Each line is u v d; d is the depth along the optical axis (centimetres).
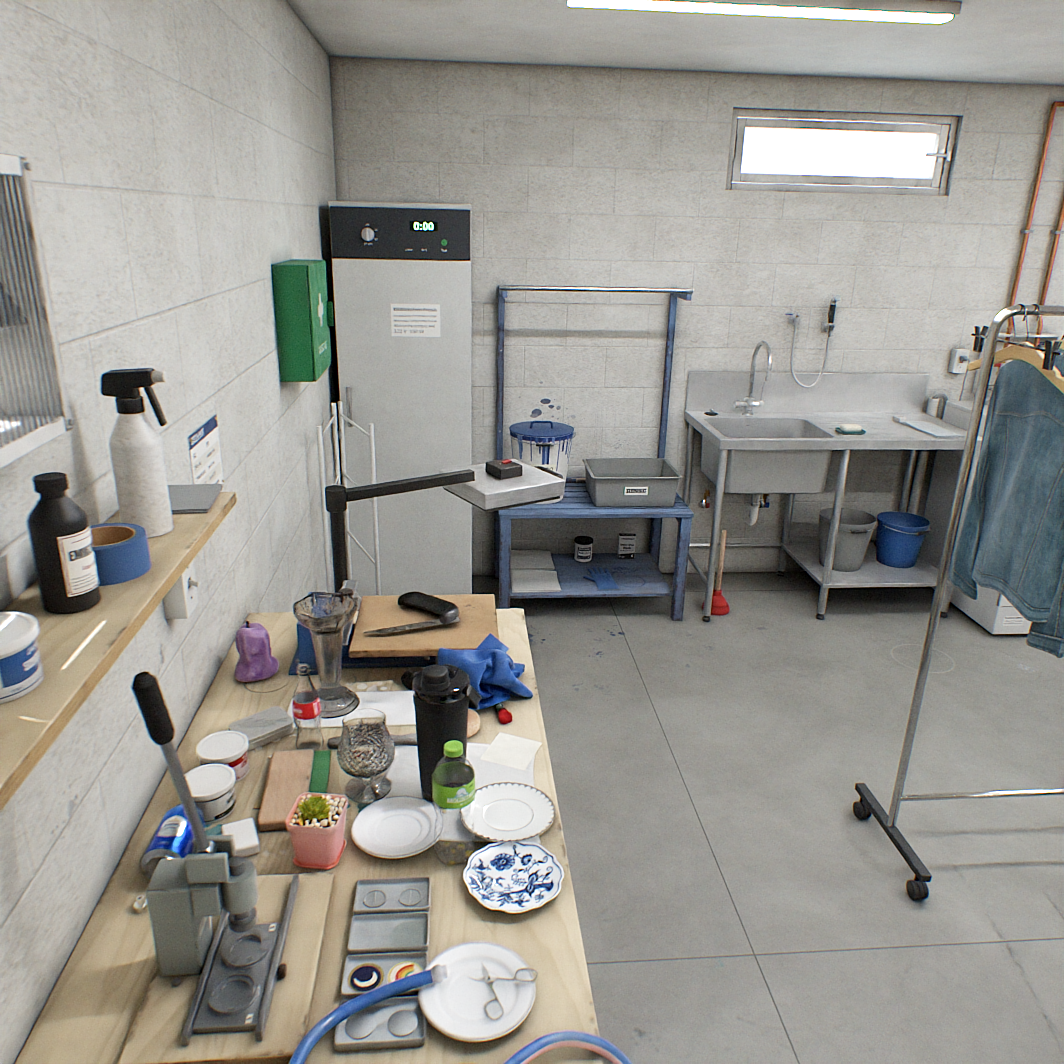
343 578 235.3
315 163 326.1
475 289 403.5
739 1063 193.6
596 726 321.4
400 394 357.8
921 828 270.9
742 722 326.2
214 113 188.3
